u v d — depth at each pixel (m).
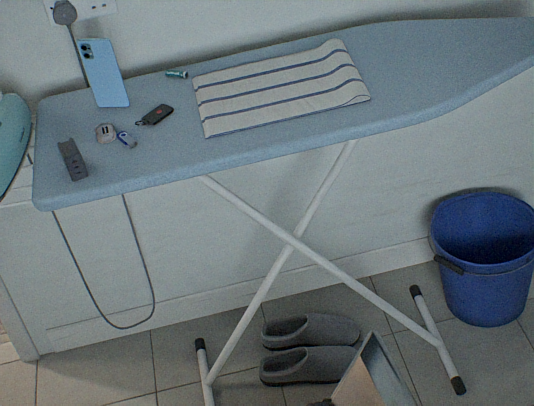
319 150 2.213
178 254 2.336
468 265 2.130
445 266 2.171
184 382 2.313
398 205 2.380
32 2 1.829
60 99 1.825
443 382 2.188
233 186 2.231
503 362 2.209
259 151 1.580
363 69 1.739
